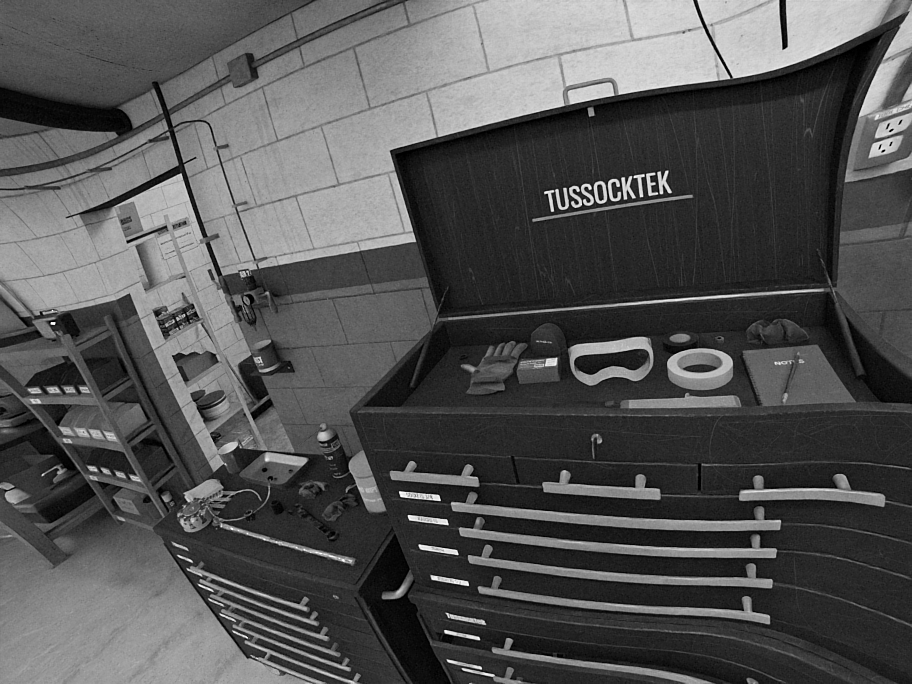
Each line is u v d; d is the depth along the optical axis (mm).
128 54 1395
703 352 881
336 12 1369
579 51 1201
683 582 737
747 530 691
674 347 943
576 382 938
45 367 3218
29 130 2056
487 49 1281
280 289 1952
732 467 656
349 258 1760
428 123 1435
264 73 1548
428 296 1707
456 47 1306
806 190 846
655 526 706
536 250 1113
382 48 1378
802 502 636
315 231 1762
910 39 990
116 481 2810
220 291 4510
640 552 739
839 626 707
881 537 617
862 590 664
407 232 1625
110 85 1613
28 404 2773
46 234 2459
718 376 801
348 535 1323
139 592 2519
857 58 745
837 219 814
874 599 665
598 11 1134
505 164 1046
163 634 2215
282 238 1833
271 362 2048
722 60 1038
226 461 1735
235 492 1630
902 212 1087
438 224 1170
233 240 1931
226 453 1722
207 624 2210
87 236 2333
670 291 1022
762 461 635
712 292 976
